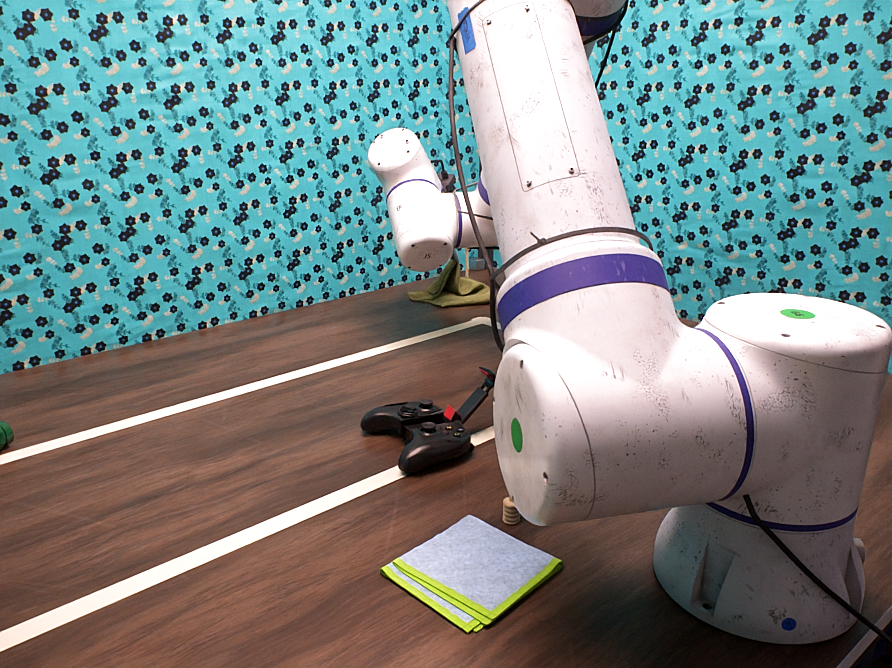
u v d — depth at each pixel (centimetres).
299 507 91.5
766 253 143.1
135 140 134.3
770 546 69.2
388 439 108.1
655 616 73.8
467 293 171.6
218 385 125.8
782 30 131.9
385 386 125.7
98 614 73.7
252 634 71.2
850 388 63.6
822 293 137.1
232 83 143.2
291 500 93.0
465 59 80.1
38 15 119.8
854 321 67.5
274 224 156.7
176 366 133.6
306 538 85.6
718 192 147.5
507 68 74.9
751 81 137.9
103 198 133.4
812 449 64.9
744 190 143.5
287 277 162.0
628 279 65.0
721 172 146.1
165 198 140.5
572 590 77.3
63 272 132.2
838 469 66.4
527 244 69.6
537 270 66.7
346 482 97.0
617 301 64.0
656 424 60.8
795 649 69.7
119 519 89.0
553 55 74.7
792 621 69.2
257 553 82.9
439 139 179.4
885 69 121.6
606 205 69.4
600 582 78.5
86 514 89.9
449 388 125.0
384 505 92.0
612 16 98.3
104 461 101.8
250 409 117.2
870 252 129.5
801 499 67.1
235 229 151.3
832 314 69.3
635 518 89.6
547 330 65.0
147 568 80.4
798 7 129.1
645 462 60.9
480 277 189.5
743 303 72.4
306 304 167.0
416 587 77.0
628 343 62.7
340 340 146.3
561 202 69.0
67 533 86.3
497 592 75.8
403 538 85.7
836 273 134.5
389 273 180.1
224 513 90.2
